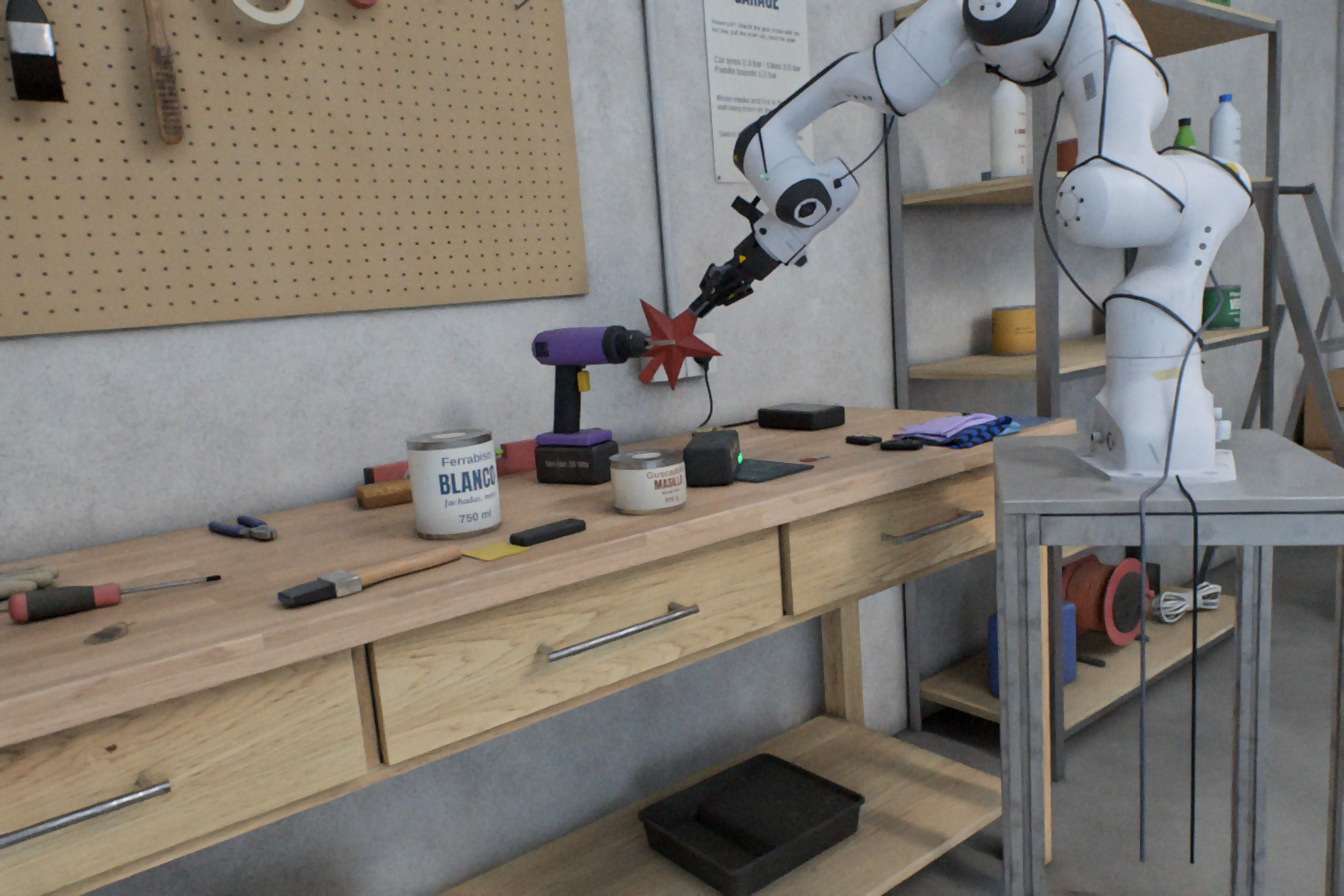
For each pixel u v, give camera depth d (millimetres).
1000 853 2024
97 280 1360
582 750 1960
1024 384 2836
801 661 2341
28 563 1312
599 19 1846
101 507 1398
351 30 1547
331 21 1527
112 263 1369
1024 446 1466
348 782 1068
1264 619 1470
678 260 2010
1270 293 2821
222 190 1450
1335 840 1109
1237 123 2757
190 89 1412
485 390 1761
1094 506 1106
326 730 1027
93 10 1331
